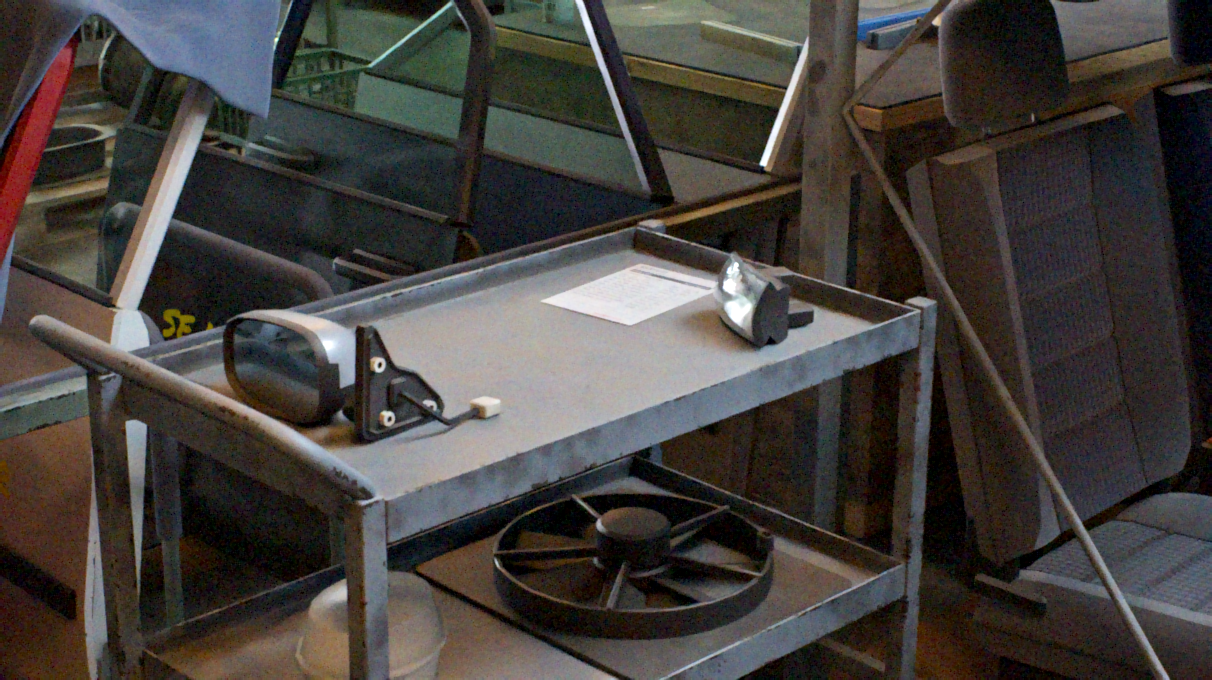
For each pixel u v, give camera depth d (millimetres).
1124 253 3228
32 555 3049
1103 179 3209
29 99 2577
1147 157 3231
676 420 2315
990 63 3028
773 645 2544
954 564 3961
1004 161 3036
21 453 3048
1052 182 3122
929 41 4299
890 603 2742
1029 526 3012
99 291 2910
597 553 2691
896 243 3871
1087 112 3230
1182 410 3274
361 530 2028
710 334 2591
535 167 3576
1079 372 3163
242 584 3866
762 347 2547
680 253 2870
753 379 2392
